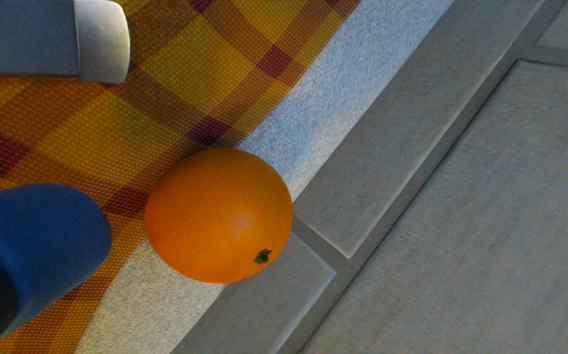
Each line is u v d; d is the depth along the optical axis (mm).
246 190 91
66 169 92
